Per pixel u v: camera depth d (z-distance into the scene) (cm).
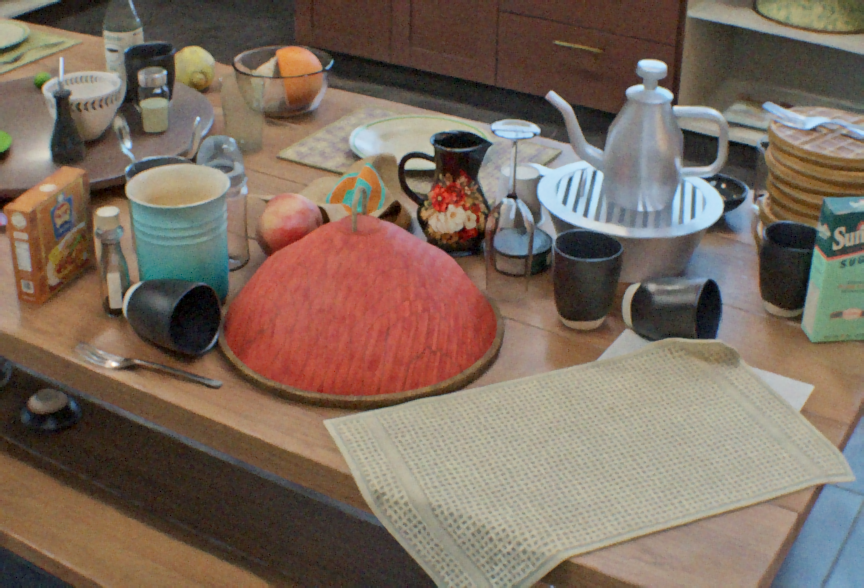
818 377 145.9
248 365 143.5
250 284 150.5
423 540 125.7
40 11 503.7
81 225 162.5
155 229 149.6
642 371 146.0
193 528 168.6
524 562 119.9
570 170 175.0
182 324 151.4
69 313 155.5
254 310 145.8
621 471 129.4
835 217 144.5
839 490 249.3
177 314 152.2
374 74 449.2
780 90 418.7
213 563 162.6
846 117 168.8
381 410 138.4
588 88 399.3
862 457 259.1
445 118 207.7
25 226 152.0
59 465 179.9
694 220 162.2
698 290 145.7
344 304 141.2
